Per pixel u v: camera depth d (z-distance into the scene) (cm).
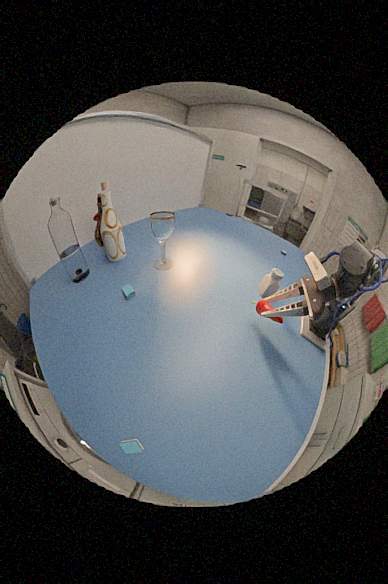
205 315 32.0
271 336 29.8
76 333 22.9
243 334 29.6
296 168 142.7
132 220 67.0
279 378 22.3
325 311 26.6
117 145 24.9
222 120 53.4
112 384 18.3
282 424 14.1
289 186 192.4
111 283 34.8
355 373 35.5
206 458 10.2
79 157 16.1
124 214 59.7
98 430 10.3
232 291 38.7
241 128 56.2
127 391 18.2
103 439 9.2
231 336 29.0
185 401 18.8
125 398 17.1
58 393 11.7
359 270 7.7
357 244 7.8
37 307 22.8
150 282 37.0
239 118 41.8
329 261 106.0
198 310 32.8
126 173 42.3
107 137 16.9
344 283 12.0
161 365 23.0
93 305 29.0
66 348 19.6
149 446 11.1
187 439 13.4
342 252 10.6
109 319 27.4
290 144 43.0
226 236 66.2
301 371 22.9
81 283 33.1
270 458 7.6
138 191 56.6
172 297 34.4
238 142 71.7
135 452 8.7
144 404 17.2
